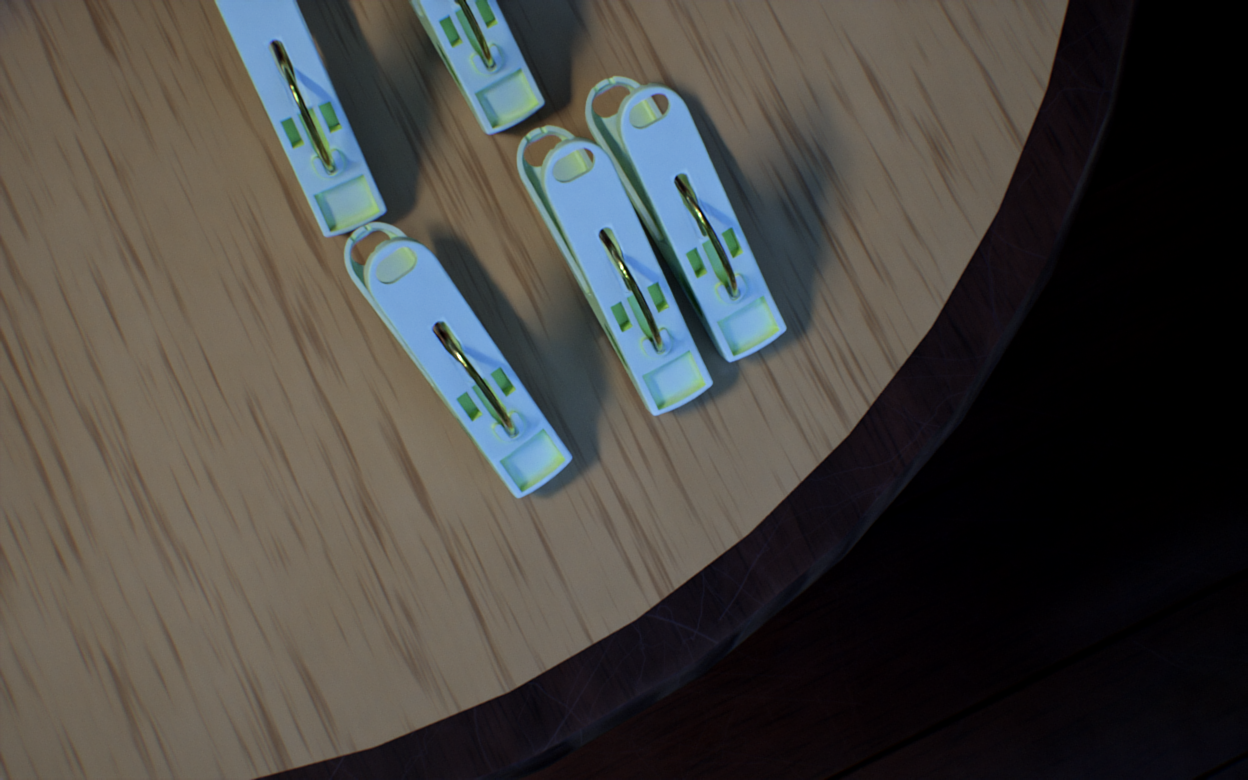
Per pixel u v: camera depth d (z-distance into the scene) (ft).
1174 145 3.955
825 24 1.934
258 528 1.841
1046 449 3.832
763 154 1.909
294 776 1.800
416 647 1.820
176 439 1.858
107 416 1.862
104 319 1.880
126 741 1.804
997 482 3.820
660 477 1.849
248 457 1.854
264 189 1.904
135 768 1.800
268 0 1.756
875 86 1.922
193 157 1.911
